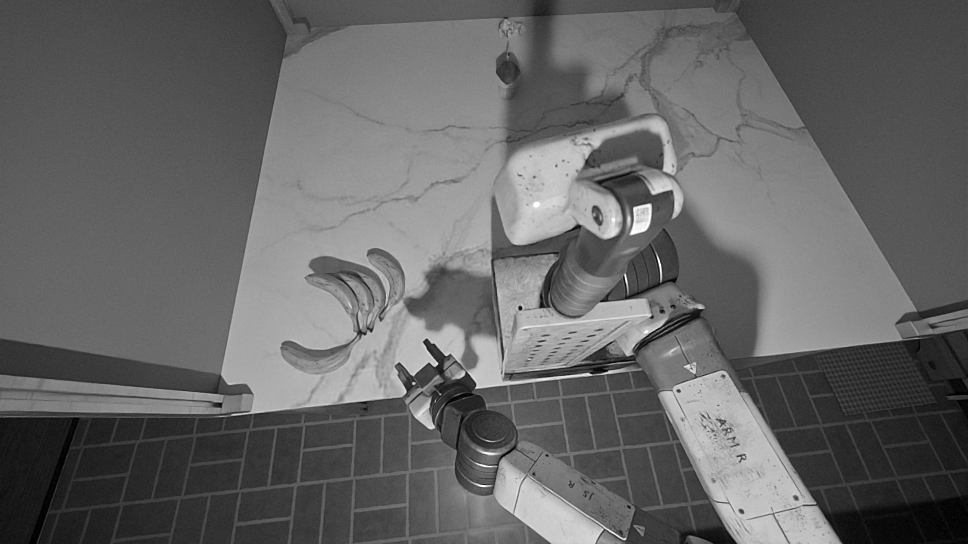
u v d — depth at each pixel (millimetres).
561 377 774
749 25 1254
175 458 1433
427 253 889
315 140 1029
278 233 904
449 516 1371
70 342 490
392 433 1484
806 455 1478
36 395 424
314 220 921
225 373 764
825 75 1011
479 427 414
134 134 614
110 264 553
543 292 562
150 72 658
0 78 441
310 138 1031
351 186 966
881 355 1646
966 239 754
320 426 1490
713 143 1051
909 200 845
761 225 939
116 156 579
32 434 1459
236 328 804
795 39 1090
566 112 1091
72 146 515
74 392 456
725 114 1099
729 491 303
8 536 1321
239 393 749
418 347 794
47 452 1434
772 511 288
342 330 807
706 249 907
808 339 817
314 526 1350
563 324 268
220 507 1369
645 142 171
